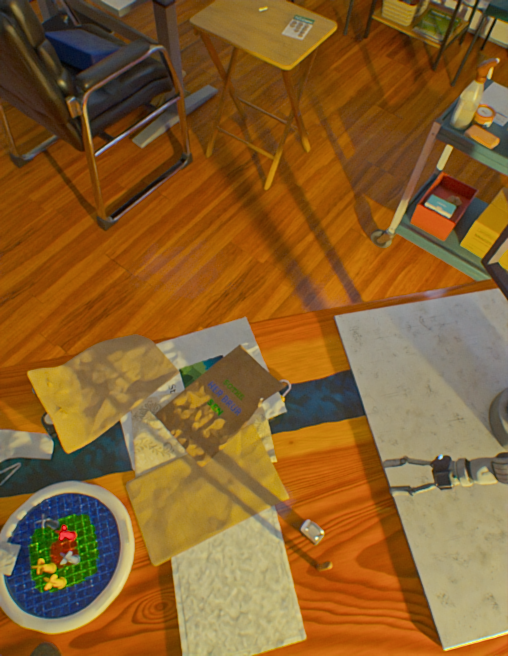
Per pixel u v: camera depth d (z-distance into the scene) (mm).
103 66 1704
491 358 1113
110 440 994
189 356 1092
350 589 880
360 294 2109
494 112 1650
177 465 972
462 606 865
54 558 876
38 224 2221
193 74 2808
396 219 2050
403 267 2191
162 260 2152
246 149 2522
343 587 881
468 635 844
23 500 930
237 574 880
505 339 1140
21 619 817
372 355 1104
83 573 862
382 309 1166
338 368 1096
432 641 846
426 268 2194
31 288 2051
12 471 955
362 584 885
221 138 2555
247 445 998
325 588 879
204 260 2162
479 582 885
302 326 1145
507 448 1000
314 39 1901
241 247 2207
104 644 823
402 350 1114
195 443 994
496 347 1128
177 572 878
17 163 2356
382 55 2980
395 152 2560
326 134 2606
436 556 904
